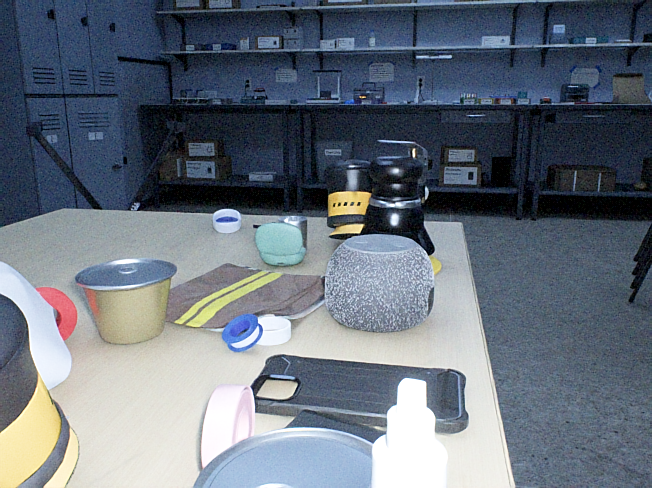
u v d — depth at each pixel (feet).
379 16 16.616
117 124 11.106
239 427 1.114
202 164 16.938
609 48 15.738
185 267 2.415
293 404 1.283
